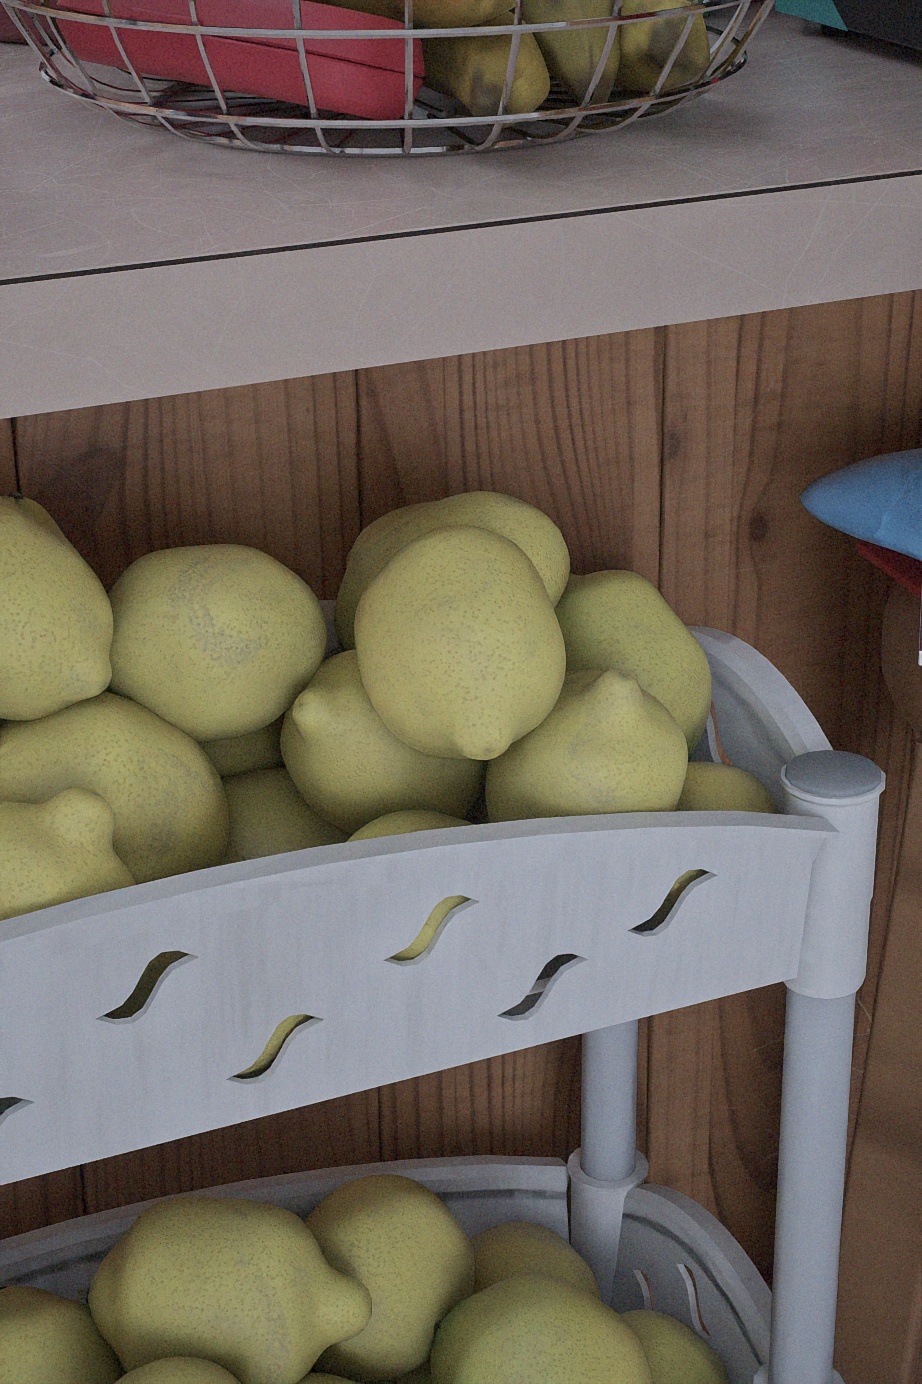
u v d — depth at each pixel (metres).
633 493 1.024
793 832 0.802
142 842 0.773
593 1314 0.910
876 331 1.045
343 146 0.762
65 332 0.648
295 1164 1.082
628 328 0.719
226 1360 0.867
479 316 0.697
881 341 1.048
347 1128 1.087
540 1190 1.079
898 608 0.957
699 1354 0.969
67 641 0.756
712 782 0.834
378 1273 0.921
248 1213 0.892
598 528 1.023
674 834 0.789
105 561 0.935
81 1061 0.735
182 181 0.736
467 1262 0.956
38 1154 0.746
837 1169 0.889
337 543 0.974
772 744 0.868
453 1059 0.801
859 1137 1.015
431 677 0.755
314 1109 1.075
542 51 0.786
